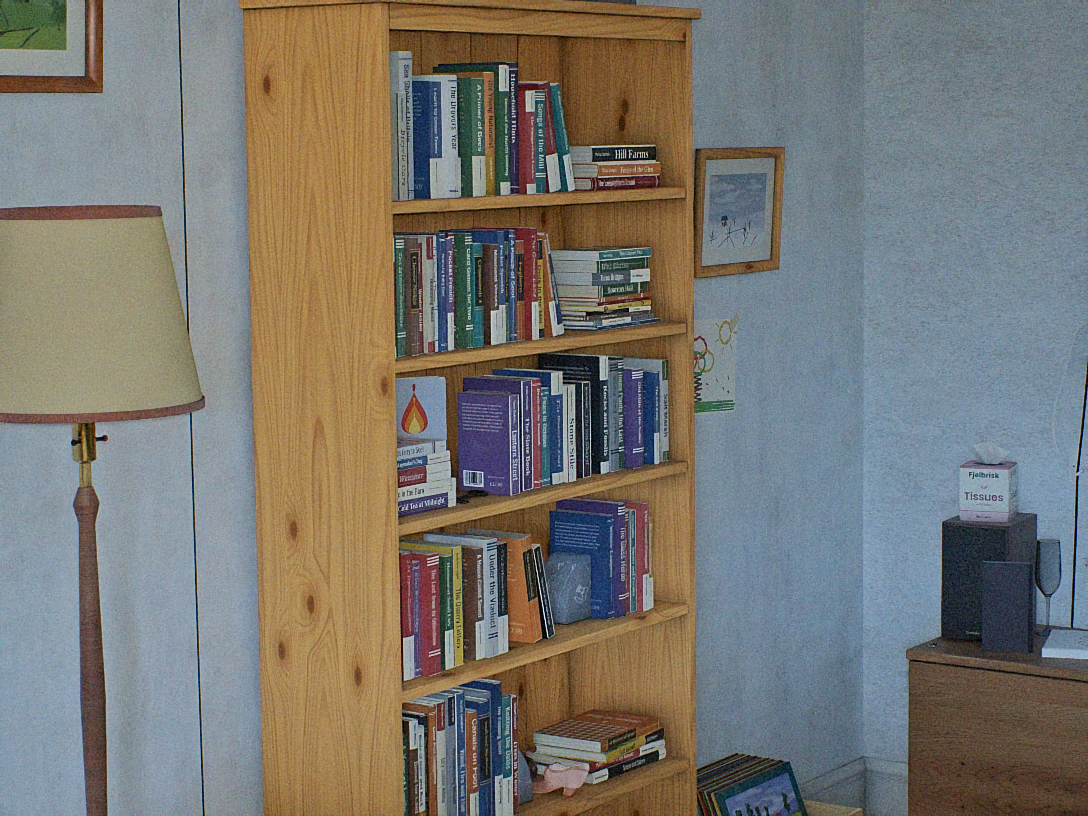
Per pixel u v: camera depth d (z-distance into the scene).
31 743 3.847
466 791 4.333
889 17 5.907
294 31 4.054
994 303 5.822
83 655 3.609
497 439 4.375
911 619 6.031
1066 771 5.310
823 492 5.907
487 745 4.358
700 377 5.417
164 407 3.473
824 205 5.835
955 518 5.628
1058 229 5.710
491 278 4.310
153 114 3.992
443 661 4.255
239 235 4.176
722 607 5.549
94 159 3.890
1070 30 5.645
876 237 5.985
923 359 5.944
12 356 3.433
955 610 5.583
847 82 5.896
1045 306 5.748
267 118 4.106
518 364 4.800
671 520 4.825
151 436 4.029
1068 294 5.712
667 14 4.613
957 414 5.906
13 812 3.823
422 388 4.414
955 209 5.856
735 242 5.493
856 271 5.984
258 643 4.271
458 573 4.271
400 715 4.086
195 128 4.074
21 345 3.428
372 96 3.972
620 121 4.803
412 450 4.180
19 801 3.832
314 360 4.098
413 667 4.188
